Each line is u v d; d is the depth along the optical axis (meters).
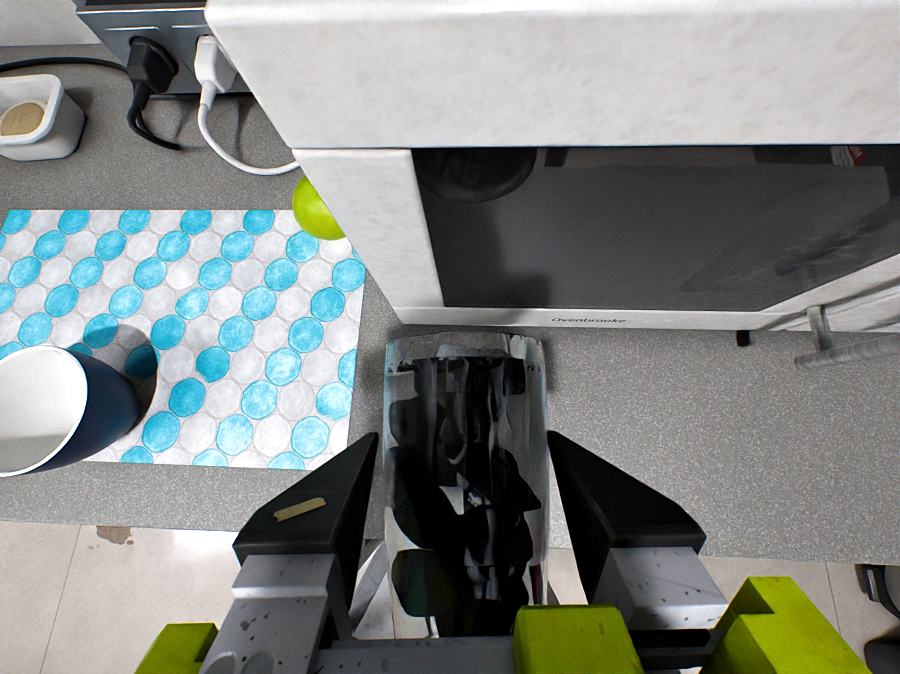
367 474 0.131
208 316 0.354
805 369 0.256
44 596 1.113
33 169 0.414
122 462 0.321
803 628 0.077
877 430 0.299
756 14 0.079
